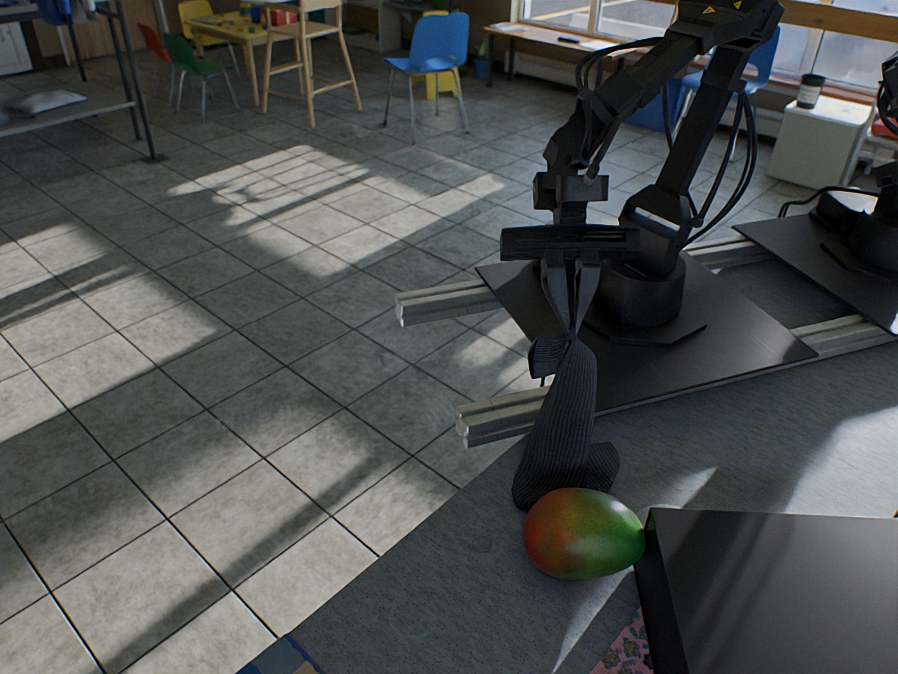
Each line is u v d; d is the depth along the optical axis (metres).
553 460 0.784
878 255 1.140
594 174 0.616
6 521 1.830
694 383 0.888
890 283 1.111
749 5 0.789
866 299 1.073
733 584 0.586
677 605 0.568
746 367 0.919
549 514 0.665
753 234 1.251
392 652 0.626
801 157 3.846
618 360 0.925
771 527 0.637
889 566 0.603
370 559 1.769
